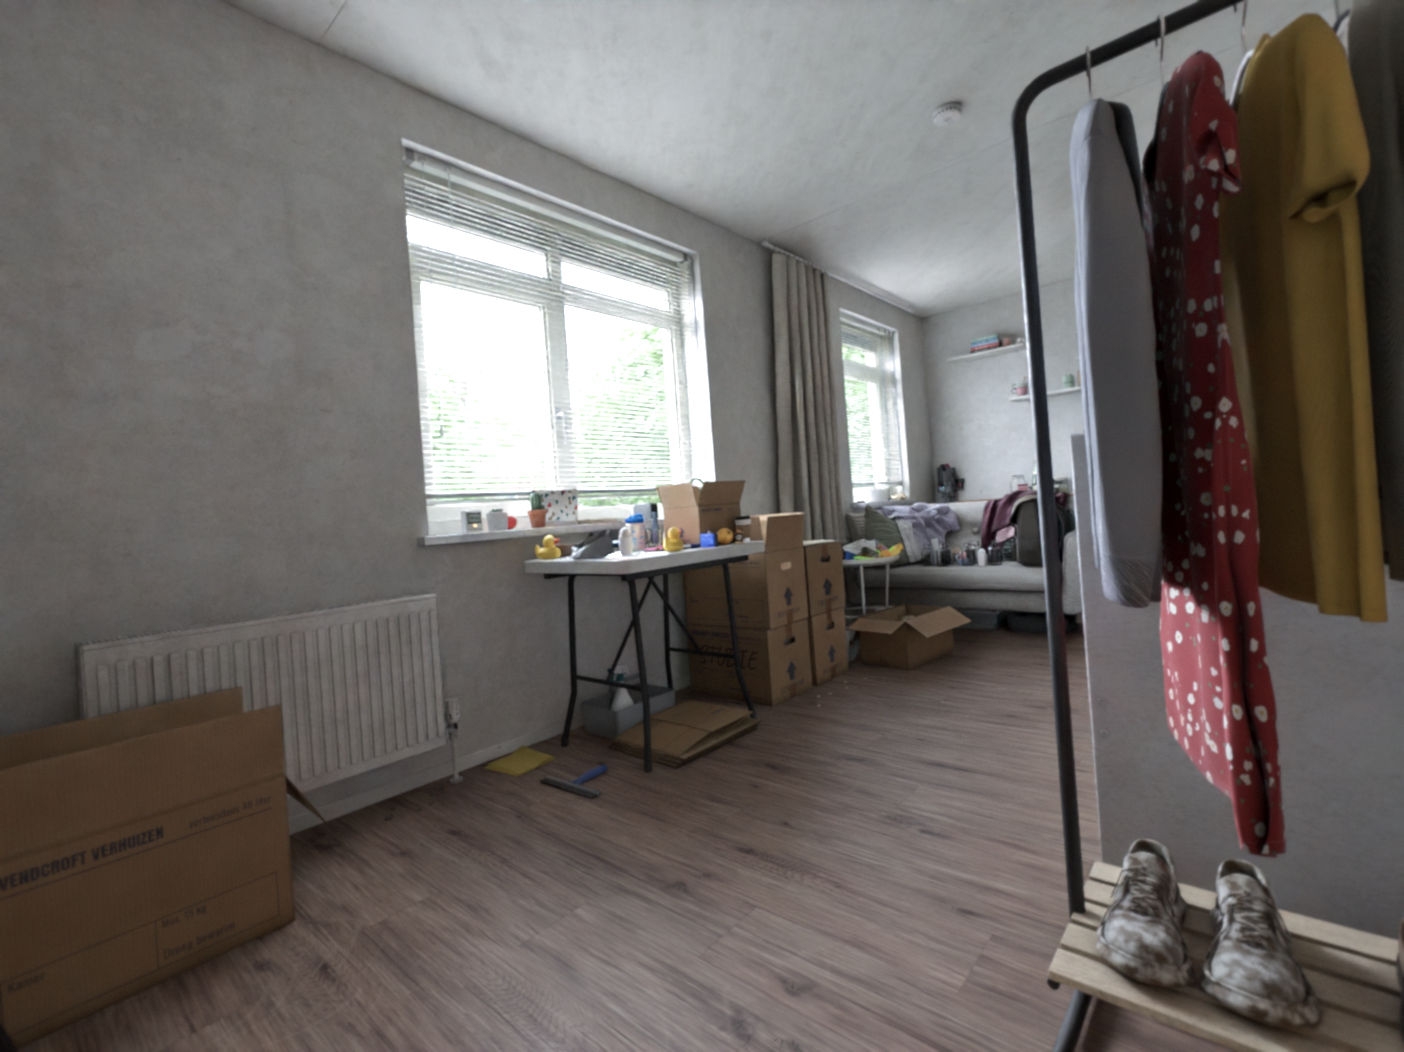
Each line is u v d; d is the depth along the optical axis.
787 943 1.257
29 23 1.573
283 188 1.969
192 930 1.313
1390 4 0.659
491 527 2.406
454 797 2.058
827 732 2.400
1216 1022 0.816
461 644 2.315
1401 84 0.672
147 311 1.710
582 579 2.738
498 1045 1.061
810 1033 1.039
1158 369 1.074
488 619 2.400
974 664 3.202
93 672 1.494
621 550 2.251
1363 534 0.673
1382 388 0.709
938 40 2.251
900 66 2.372
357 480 2.081
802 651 2.940
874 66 2.362
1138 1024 1.011
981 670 3.085
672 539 2.296
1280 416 0.814
